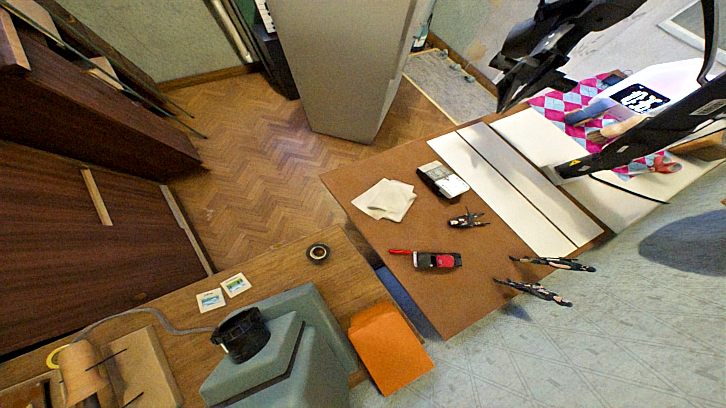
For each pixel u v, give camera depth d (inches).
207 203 43.05
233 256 39.87
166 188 40.19
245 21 40.75
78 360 8.71
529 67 9.57
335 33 24.82
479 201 14.21
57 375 9.97
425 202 13.80
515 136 16.62
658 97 15.65
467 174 14.83
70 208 23.63
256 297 12.25
